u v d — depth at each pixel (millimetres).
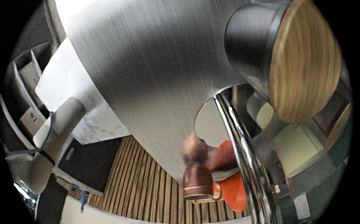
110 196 916
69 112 270
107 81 158
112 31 111
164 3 93
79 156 840
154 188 904
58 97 304
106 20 100
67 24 90
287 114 67
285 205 394
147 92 171
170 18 105
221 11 96
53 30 591
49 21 485
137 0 89
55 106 332
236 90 159
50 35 542
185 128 221
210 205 676
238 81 154
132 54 133
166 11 100
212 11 97
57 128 220
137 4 92
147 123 215
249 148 149
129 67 145
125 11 96
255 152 141
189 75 153
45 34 475
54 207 664
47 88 274
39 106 565
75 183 693
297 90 53
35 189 97
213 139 236
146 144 261
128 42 123
